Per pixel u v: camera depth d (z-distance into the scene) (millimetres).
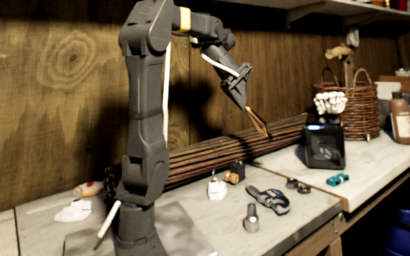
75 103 834
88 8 904
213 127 1125
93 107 863
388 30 2406
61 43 838
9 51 757
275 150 1023
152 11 593
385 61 2280
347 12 1751
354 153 955
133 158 553
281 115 1389
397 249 1175
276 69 1425
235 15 1310
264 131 799
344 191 693
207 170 807
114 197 646
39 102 779
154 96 569
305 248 573
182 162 763
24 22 790
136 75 558
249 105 1267
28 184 733
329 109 968
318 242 600
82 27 883
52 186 765
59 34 839
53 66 815
